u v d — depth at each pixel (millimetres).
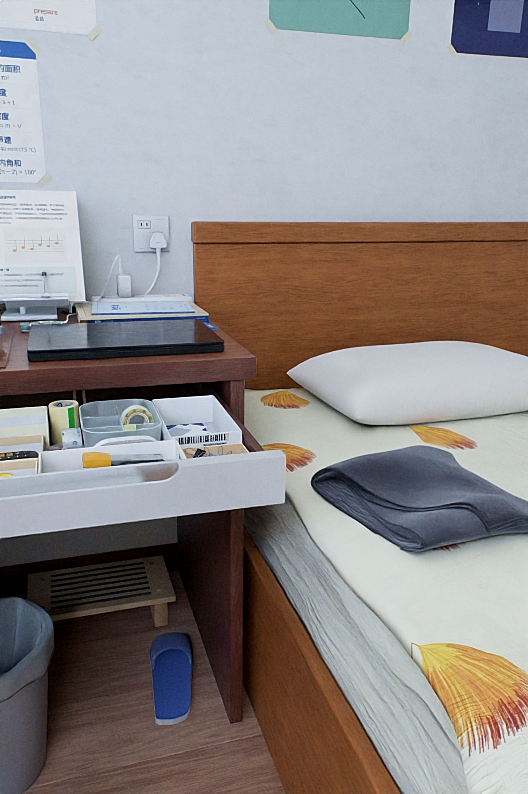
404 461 1097
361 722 925
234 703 1338
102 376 1077
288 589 1207
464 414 1453
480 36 1738
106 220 1596
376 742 870
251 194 1679
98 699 1416
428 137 1773
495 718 649
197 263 1632
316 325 1768
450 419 1458
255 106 1624
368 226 1724
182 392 1617
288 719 1151
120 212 1600
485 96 1788
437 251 1812
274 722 1237
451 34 1715
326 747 978
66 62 1483
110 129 1545
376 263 1769
